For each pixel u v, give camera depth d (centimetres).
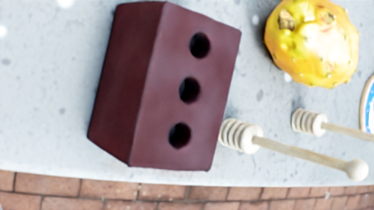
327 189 193.8
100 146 17.8
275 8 24.6
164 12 15.5
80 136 19.4
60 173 19.2
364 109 37.7
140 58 16.2
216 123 18.4
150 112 15.9
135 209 118.2
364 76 37.9
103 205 110.9
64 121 18.7
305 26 22.4
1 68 16.2
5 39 16.1
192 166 17.9
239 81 25.9
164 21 15.6
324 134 34.1
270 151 29.3
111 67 18.4
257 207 156.9
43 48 17.4
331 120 34.6
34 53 17.1
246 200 151.7
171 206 127.3
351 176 17.4
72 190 103.6
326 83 25.3
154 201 122.7
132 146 15.6
